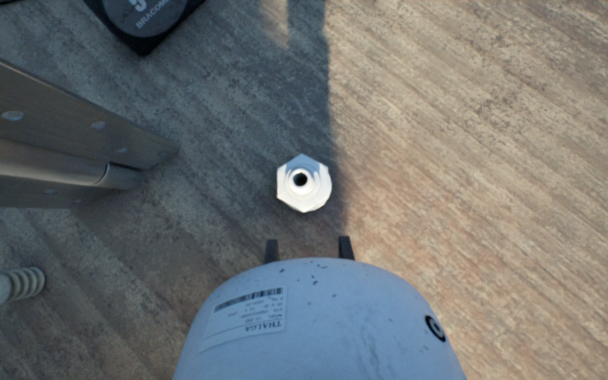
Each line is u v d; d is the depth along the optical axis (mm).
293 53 210
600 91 185
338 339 62
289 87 207
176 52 220
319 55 208
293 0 214
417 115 196
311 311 68
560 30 192
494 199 185
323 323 65
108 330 202
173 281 201
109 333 202
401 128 196
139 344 199
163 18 203
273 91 208
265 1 217
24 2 239
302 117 204
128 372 198
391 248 188
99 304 205
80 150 153
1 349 209
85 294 207
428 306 82
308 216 196
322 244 193
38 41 234
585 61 188
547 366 172
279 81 209
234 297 77
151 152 192
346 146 199
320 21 210
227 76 213
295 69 208
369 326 65
